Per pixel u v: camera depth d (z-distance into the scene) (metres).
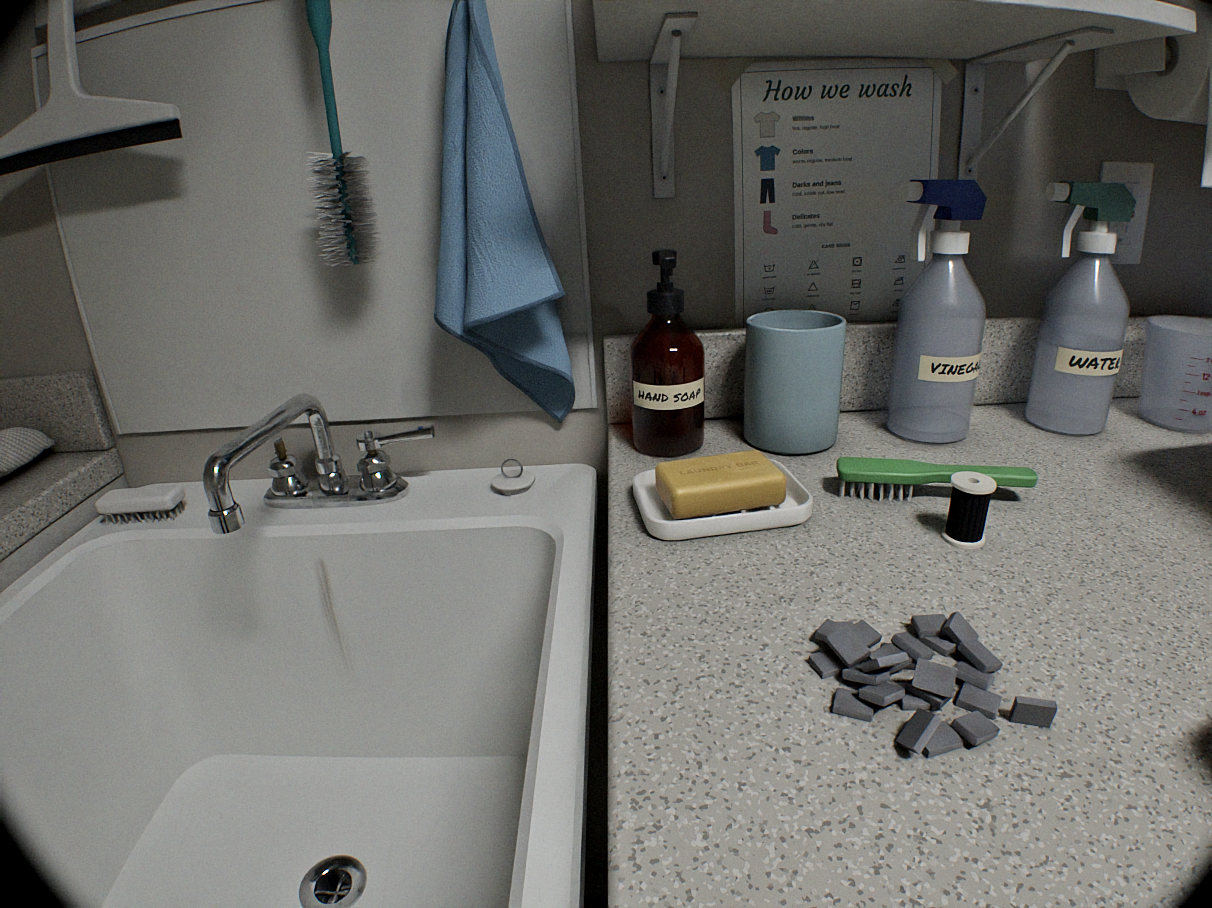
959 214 0.559
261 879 0.599
